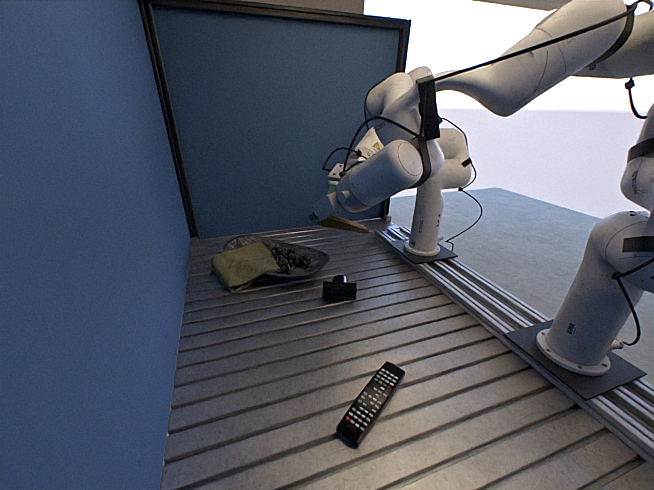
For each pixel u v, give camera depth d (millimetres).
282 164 1178
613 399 555
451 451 481
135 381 402
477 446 489
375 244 1180
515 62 403
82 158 345
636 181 438
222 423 519
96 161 383
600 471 457
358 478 445
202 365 632
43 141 273
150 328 500
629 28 387
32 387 213
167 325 613
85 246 321
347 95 1142
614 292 511
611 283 515
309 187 1259
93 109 399
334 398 565
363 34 1066
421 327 746
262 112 1071
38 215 249
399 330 746
